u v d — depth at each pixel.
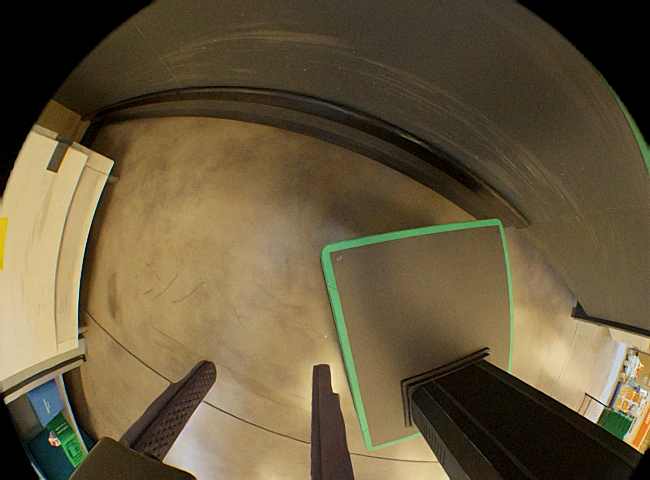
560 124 0.107
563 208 0.254
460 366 0.360
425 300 0.356
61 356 0.353
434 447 0.255
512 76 0.098
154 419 0.065
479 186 0.375
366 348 0.358
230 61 0.215
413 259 0.348
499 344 0.380
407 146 0.373
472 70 0.132
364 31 0.131
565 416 0.129
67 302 0.366
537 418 0.160
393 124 0.343
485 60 0.101
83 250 0.411
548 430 0.131
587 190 0.159
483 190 0.379
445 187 0.527
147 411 0.068
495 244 0.356
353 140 0.494
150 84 0.225
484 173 0.347
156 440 0.058
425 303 0.357
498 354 0.383
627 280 0.186
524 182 0.287
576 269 0.404
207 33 0.114
